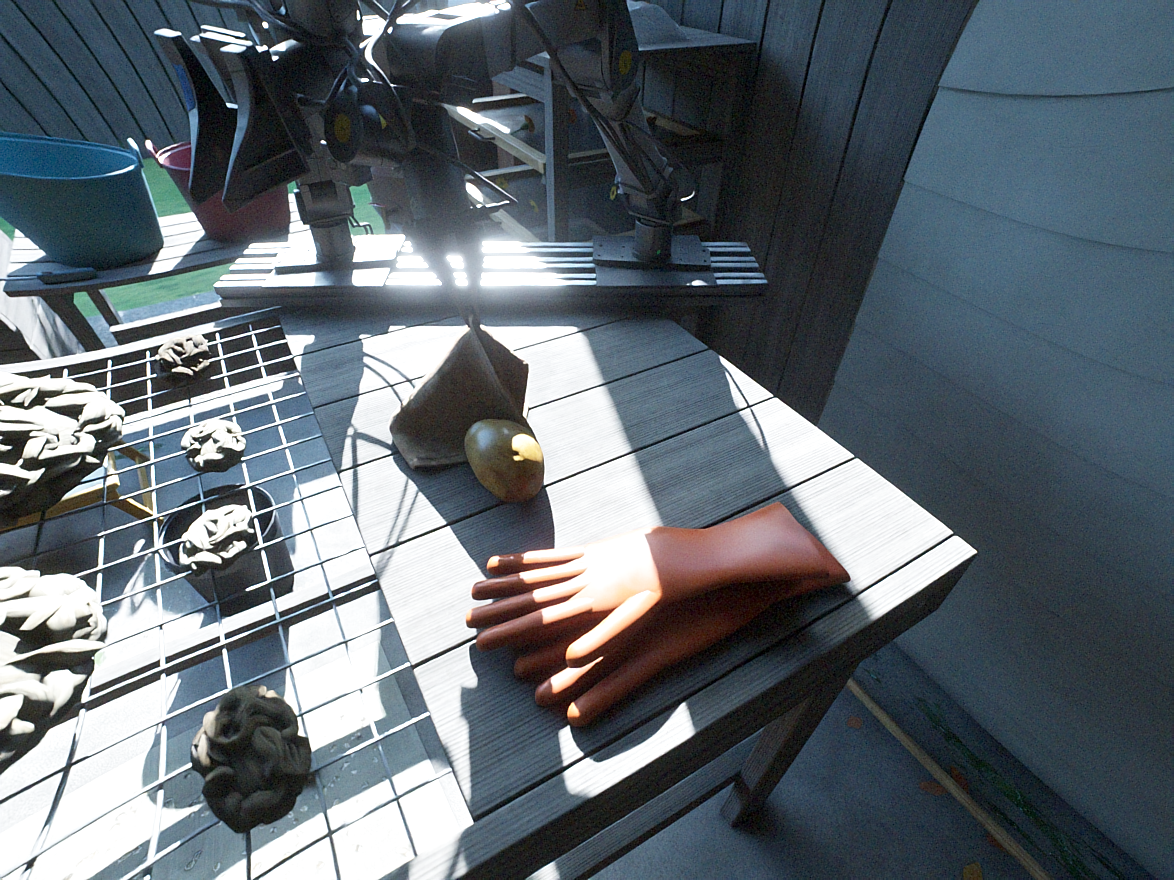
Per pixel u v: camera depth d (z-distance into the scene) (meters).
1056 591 1.071
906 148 1.067
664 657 0.519
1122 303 0.863
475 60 0.541
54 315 2.349
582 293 1.000
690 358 0.895
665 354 0.903
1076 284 0.896
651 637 0.530
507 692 0.512
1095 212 0.856
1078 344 0.914
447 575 0.600
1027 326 0.966
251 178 0.508
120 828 1.177
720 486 0.696
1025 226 0.927
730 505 0.674
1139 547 0.949
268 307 2.430
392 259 1.012
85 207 1.832
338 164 0.609
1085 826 1.211
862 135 1.133
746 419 0.789
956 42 0.961
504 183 1.702
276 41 0.568
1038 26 0.864
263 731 0.446
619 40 0.675
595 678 0.511
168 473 1.889
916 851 1.147
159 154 2.016
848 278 1.274
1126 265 0.851
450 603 0.576
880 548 0.631
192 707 0.498
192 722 1.309
